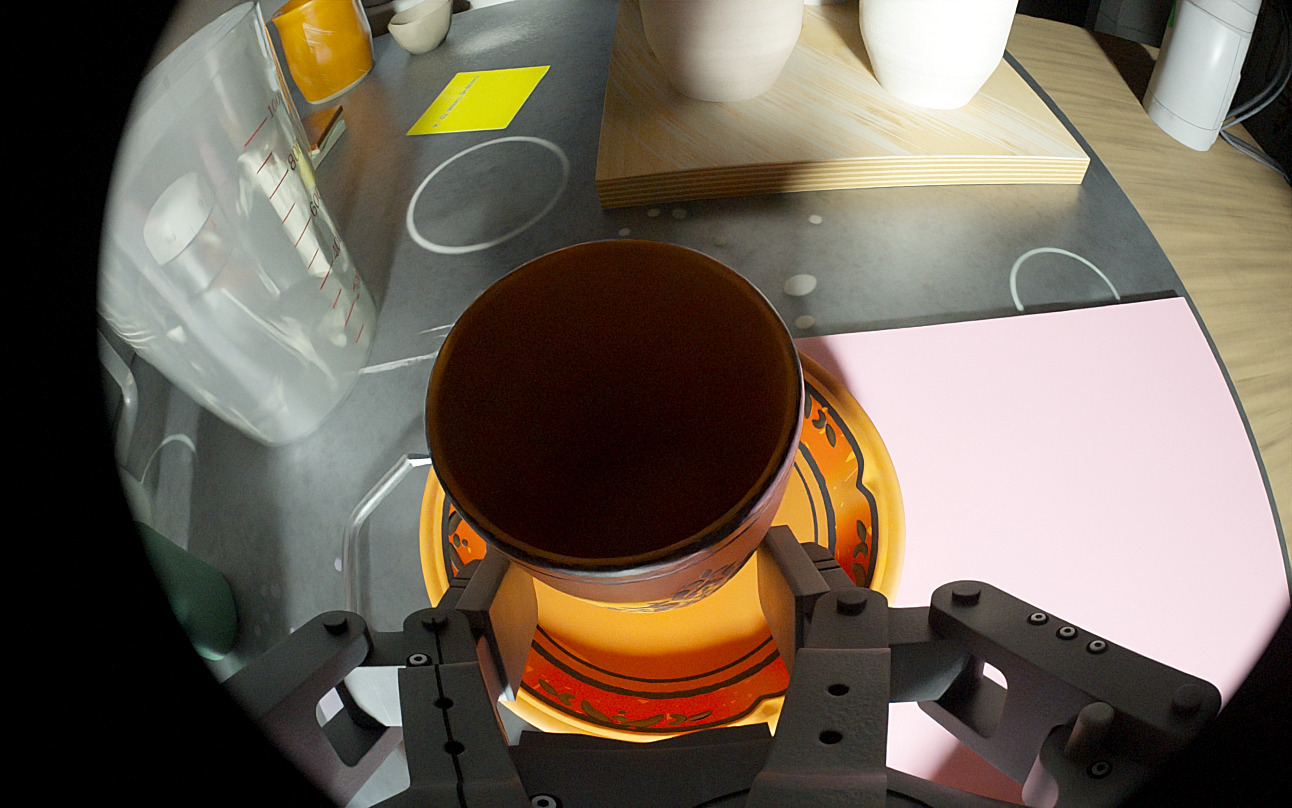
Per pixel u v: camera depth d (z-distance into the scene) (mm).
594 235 249
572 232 251
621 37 338
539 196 268
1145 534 151
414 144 308
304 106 373
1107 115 428
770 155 253
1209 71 344
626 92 292
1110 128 414
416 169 291
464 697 51
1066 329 208
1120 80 481
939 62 247
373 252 250
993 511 164
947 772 112
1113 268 233
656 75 302
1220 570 134
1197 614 126
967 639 72
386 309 226
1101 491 164
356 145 316
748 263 237
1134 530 152
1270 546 133
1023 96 295
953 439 181
